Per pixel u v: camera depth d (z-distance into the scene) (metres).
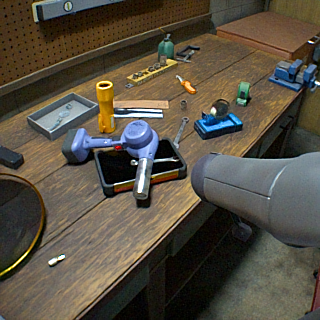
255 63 1.446
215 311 1.283
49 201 0.671
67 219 0.636
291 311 1.286
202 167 0.426
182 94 1.136
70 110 0.985
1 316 0.436
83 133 0.774
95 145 0.763
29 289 0.485
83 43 1.062
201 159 0.441
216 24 1.831
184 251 1.360
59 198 0.683
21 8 0.798
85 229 0.620
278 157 1.729
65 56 1.018
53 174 0.745
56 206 0.662
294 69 1.207
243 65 1.411
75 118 0.902
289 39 1.717
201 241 1.414
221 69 1.350
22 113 0.956
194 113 1.036
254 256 1.553
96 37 1.101
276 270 1.483
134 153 0.739
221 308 1.297
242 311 1.287
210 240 1.422
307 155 0.210
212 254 1.552
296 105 1.421
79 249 0.577
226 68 1.365
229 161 0.354
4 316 0.437
